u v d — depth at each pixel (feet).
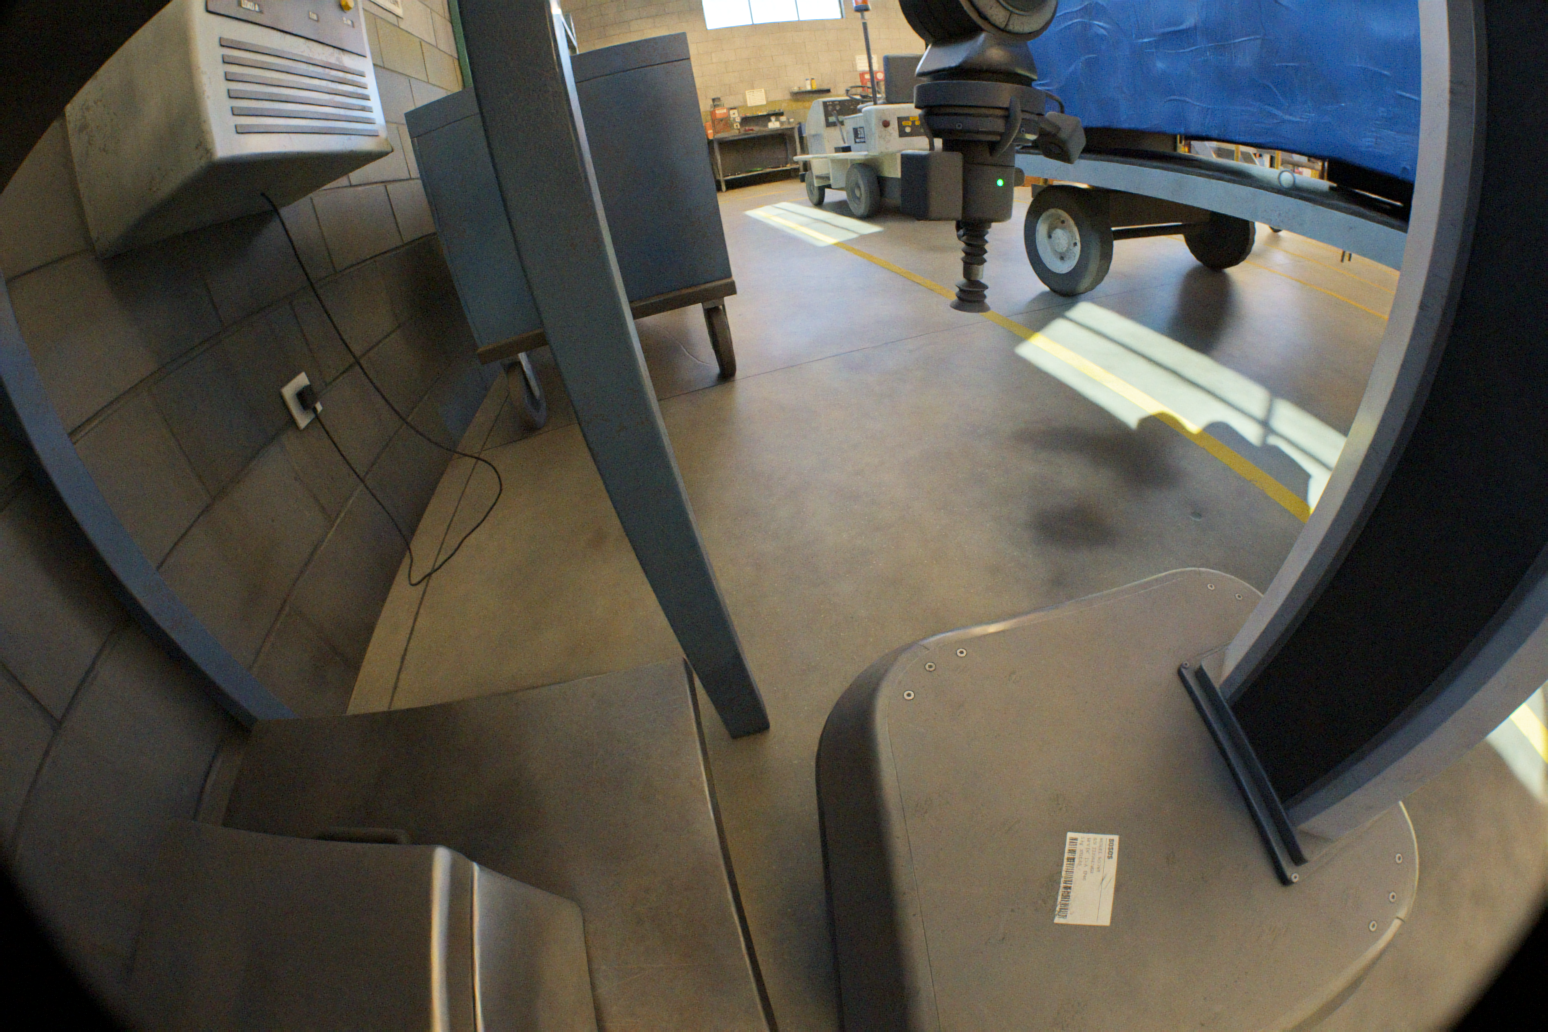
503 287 3.582
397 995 0.295
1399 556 0.369
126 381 0.963
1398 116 1.151
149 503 1.031
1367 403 0.456
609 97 3.107
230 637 1.304
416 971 0.338
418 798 1.014
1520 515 0.172
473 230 3.293
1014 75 0.630
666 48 3.022
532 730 1.237
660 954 0.709
